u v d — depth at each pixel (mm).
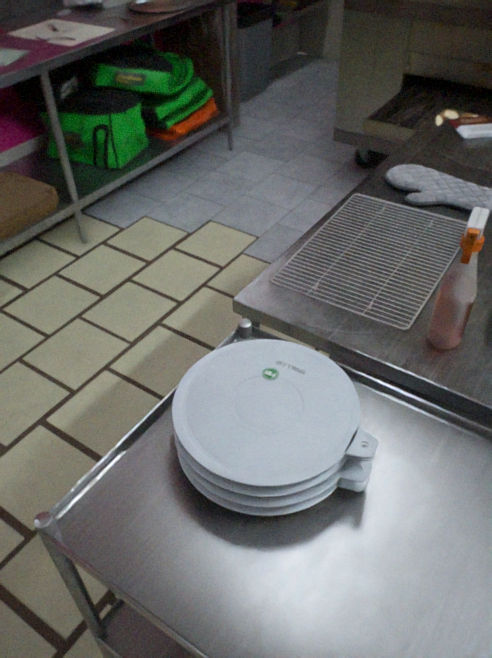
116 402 2147
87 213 3189
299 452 754
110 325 2476
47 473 1920
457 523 774
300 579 722
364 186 1501
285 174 3484
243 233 3004
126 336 2421
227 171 3531
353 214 1398
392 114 2712
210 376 859
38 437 2034
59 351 2362
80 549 759
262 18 4107
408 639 666
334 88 4546
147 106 3258
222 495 762
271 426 786
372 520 780
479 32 2608
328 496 809
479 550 745
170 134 3320
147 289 2663
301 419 795
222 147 3787
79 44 2514
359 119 3188
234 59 3735
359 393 952
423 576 721
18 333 2450
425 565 732
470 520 777
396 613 688
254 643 667
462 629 673
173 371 2261
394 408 926
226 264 2800
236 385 844
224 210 3183
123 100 2922
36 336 2433
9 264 2836
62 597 1610
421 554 743
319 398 823
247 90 4322
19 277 2753
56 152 3113
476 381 979
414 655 653
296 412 805
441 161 1596
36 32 2676
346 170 3503
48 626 1553
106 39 2571
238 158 3661
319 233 1338
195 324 2469
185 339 2399
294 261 1257
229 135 3681
